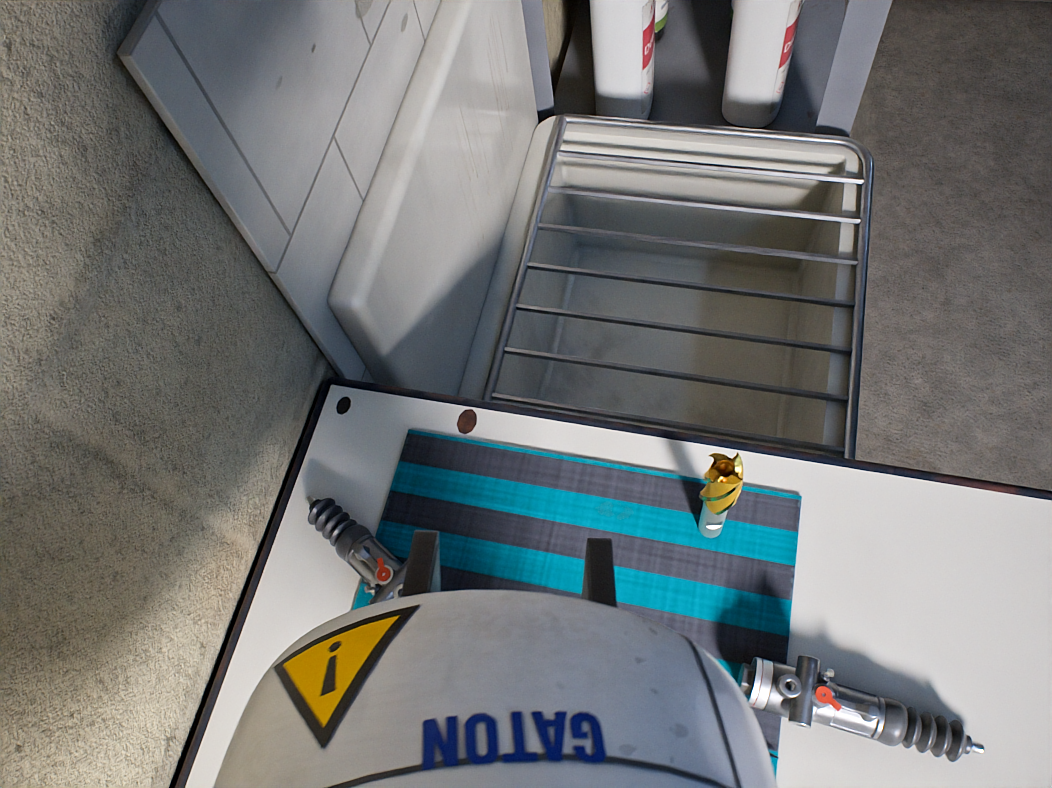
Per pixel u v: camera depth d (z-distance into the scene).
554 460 0.492
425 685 0.097
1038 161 1.497
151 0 0.337
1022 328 1.357
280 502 0.507
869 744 0.408
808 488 0.468
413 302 0.605
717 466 0.385
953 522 0.450
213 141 0.385
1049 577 0.431
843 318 0.736
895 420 1.314
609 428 0.500
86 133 0.324
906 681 0.418
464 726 0.092
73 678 0.363
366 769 0.089
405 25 0.571
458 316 0.718
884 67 1.639
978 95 1.580
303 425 0.535
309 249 0.490
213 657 0.473
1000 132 1.535
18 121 0.293
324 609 0.472
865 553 0.448
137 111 0.349
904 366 1.353
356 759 0.091
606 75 0.923
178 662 0.440
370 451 0.513
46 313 0.318
